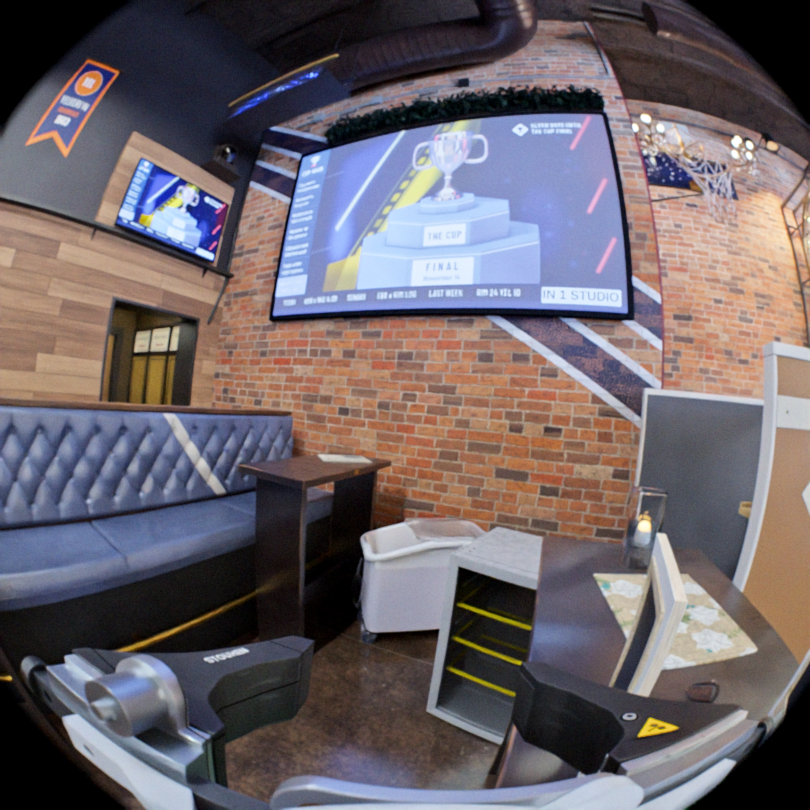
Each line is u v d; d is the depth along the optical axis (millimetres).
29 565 672
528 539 1469
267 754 893
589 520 2035
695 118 2600
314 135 3053
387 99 2734
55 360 1829
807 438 486
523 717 91
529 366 2227
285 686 89
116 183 1946
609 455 2011
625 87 2775
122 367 3897
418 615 1834
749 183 2398
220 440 2028
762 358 2504
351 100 2912
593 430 2057
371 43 2203
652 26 1127
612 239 1962
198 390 3181
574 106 2028
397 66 2356
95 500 1237
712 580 559
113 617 987
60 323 1829
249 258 3251
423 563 1835
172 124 2273
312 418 2846
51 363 1799
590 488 2046
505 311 2220
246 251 3278
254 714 76
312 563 2187
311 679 1437
